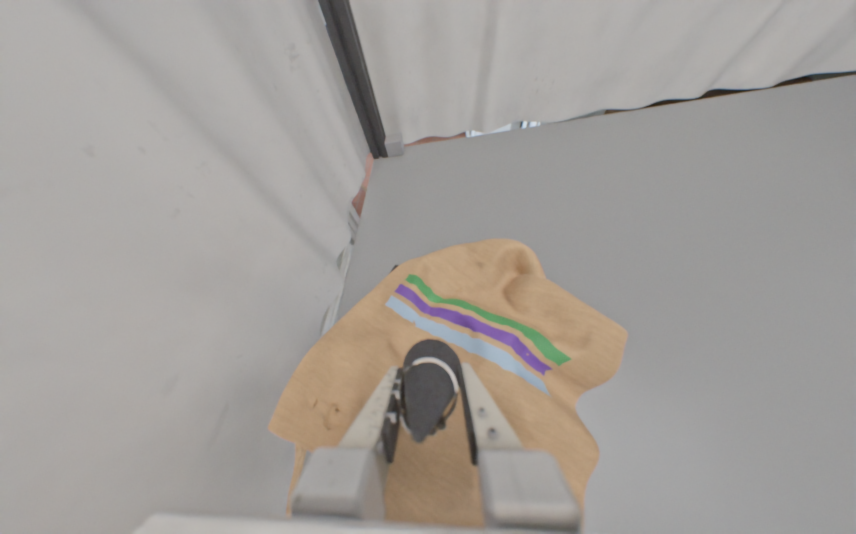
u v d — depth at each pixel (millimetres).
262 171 231
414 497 110
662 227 298
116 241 121
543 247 316
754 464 175
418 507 107
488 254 208
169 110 138
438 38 382
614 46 372
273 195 241
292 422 161
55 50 99
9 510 88
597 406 212
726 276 251
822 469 168
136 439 125
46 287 96
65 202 106
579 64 391
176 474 140
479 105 465
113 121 118
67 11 101
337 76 408
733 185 311
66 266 102
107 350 116
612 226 313
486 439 52
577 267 290
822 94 372
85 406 109
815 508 159
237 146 204
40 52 97
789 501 163
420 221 390
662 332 234
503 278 210
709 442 186
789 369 200
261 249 212
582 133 436
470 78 434
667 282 259
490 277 201
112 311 115
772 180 304
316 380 162
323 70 345
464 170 443
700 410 197
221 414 171
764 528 159
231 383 182
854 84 370
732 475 174
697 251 272
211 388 167
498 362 140
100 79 111
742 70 403
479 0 347
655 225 301
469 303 183
